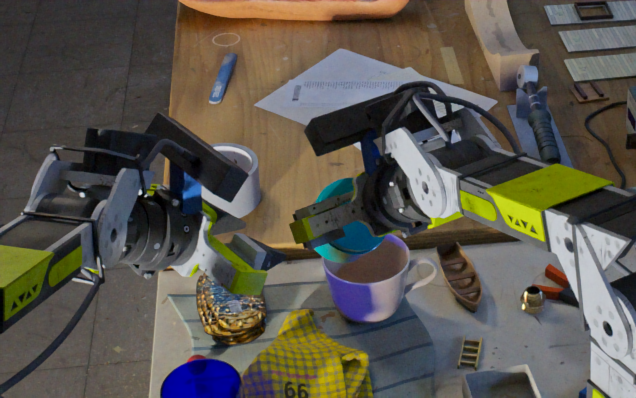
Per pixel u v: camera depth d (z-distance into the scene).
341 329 1.570
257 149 1.886
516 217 1.020
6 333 2.758
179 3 2.303
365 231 1.353
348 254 1.353
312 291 1.632
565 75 2.045
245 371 1.463
